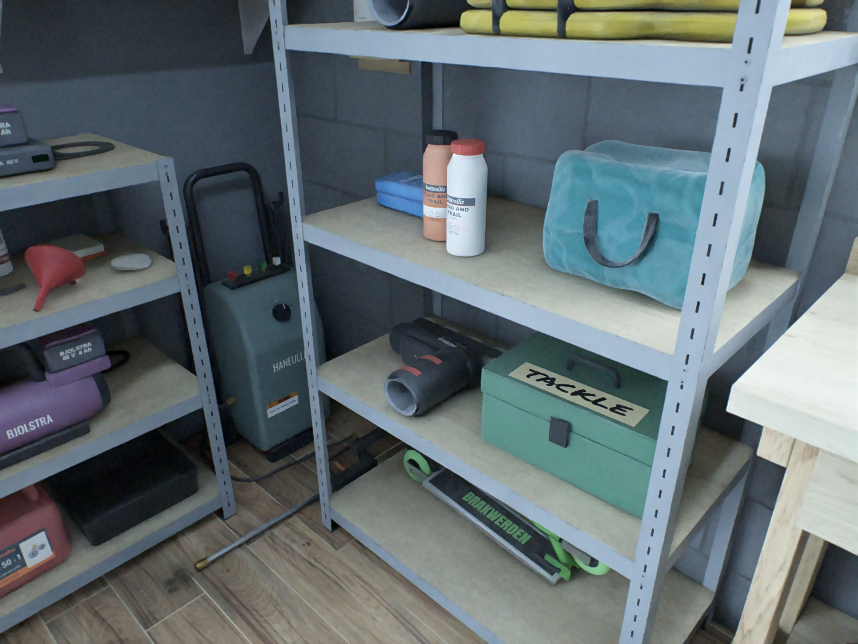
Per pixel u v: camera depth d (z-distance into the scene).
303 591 1.600
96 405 1.478
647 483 1.087
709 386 1.331
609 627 1.403
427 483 1.719
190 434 2.162
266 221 2.005
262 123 1.999
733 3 0.751
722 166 0.742
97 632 1.500
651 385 1.192
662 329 0.937
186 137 1.840
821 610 1.286
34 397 1.388
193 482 1.758
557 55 0.842
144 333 1.932
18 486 1.370
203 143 1.882
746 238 1.033
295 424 2.039
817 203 1.080
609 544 1.074
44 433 1.411
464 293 1.108
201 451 2.074
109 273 1.496
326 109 1.888
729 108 0.716
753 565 1.397
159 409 1.567
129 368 1.738
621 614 1.432
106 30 1.610
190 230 1.842
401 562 1.566
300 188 1.391
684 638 1.378
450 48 0.958
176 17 1.720
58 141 1.553
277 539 1.752
